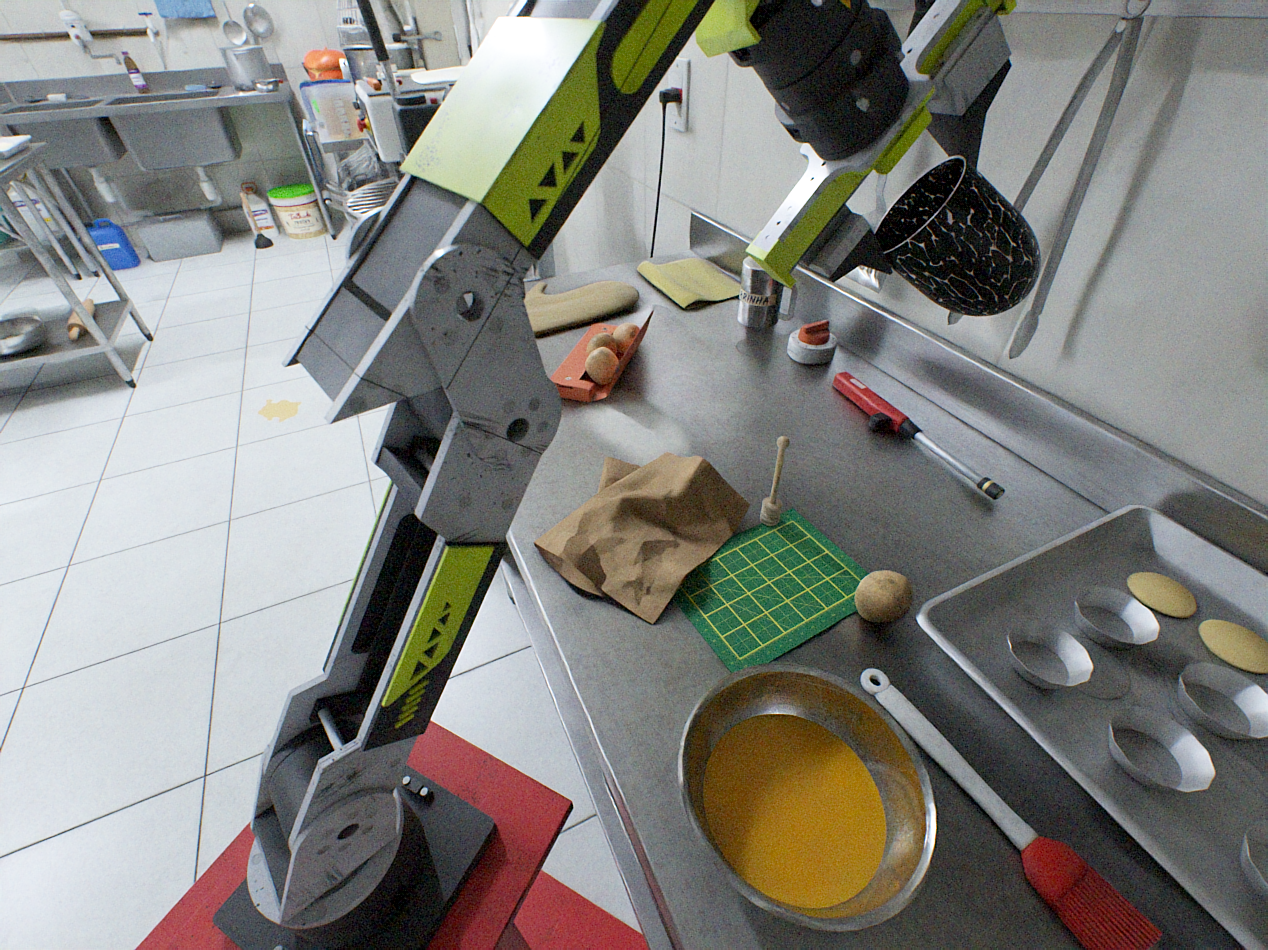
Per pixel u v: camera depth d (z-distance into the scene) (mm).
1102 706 448
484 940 396
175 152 3417
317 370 225
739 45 272
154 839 1185
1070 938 344
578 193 222
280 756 337
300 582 1692
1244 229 473
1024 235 364
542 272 1341
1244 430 510
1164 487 556
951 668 479
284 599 1646
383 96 1800
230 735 1348
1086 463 616
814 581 548
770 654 490
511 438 265
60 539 1853
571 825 1185
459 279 207
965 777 405
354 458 2135
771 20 261
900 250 373
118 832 1197
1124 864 371
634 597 531
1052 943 342
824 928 304
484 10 2114
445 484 256
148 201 3908
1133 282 552
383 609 346
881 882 348
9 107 3250
